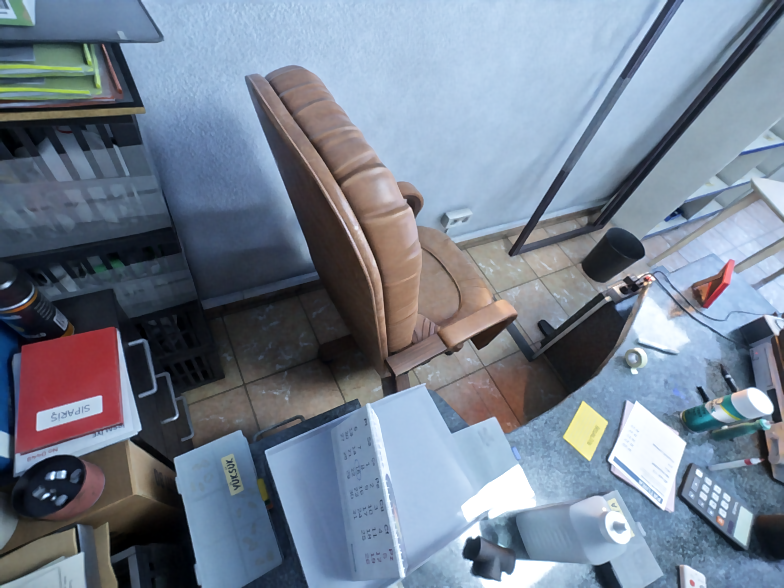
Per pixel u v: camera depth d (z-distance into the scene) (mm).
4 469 602
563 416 928
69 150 637
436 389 1679
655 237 2808
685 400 1053
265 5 814
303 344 1644
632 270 2511
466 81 1246
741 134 2024
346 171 566
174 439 1000
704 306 1301
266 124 647
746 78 1951
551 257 2378
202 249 1304
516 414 1704
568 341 1696
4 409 612
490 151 1624
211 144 1012
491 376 1784
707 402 965
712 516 859
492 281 2133
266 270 1567
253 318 1655
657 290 1298
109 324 778
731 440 1014
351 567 561
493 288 2107
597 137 1958
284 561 780
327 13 884
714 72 1980
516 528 758
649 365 1093
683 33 1585
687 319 1251
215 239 1295
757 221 3360
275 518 817
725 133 2079
